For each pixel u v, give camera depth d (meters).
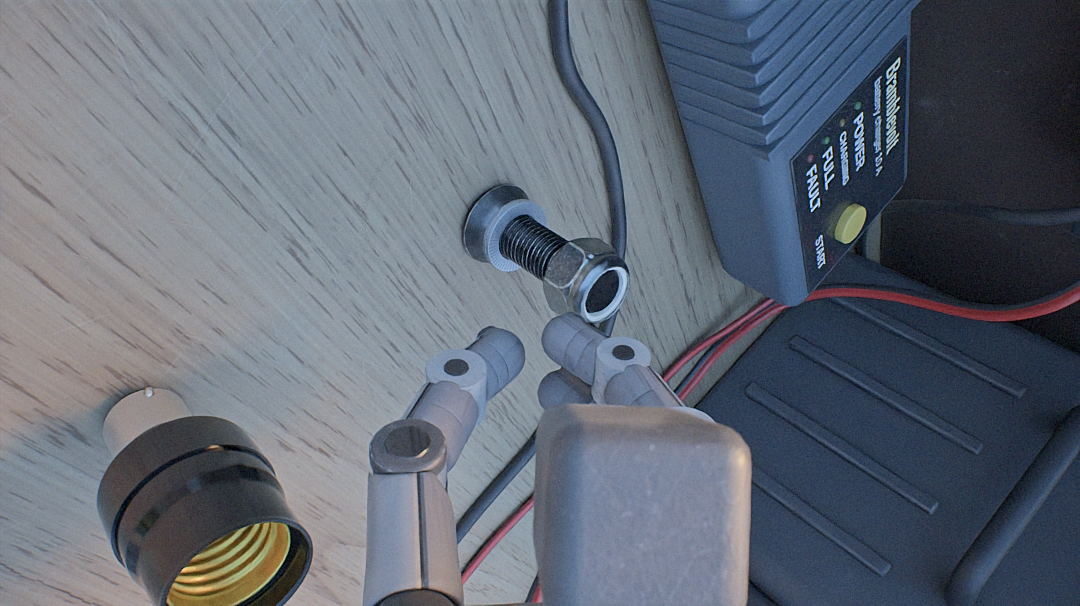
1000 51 0.355
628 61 0.280
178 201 0.194
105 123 0.174
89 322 0.193
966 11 0.353
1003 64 0.358
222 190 0.200
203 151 0.192
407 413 0.182
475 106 0.243
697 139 0.302
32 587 0.217
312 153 0.213
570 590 0.064
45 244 0.177
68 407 0.199
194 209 0.198
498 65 0.242
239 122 0.195
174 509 0.167
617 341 0.194
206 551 0.192
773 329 0.463
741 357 0.460
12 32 0.154
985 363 0.409
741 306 0.434
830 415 0.419
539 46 0.249
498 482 0.346
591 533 0.064
